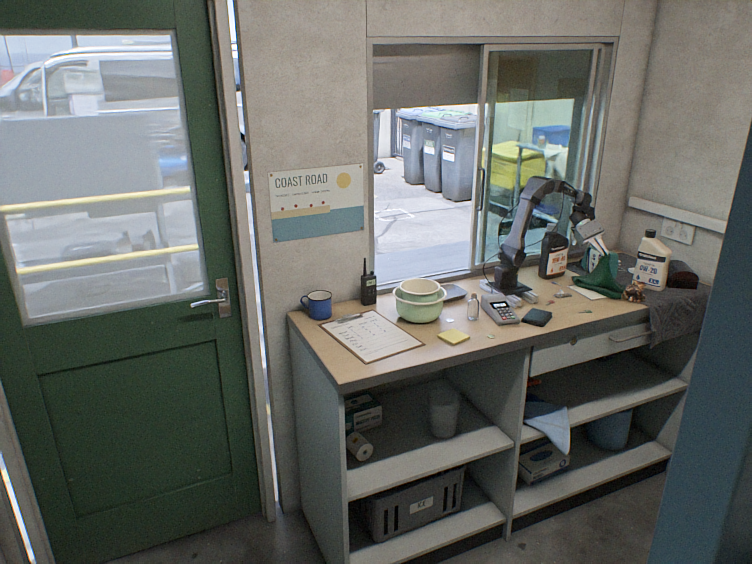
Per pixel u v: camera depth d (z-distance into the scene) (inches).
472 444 81.23
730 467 9.12
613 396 91.97
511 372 79.39
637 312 81.06
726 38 80.88
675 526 10.33
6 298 67.37
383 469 76.60
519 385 78.15
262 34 67.37
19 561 77.68
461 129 265.97
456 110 308.94
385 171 354.99
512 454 82.57
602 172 97.15
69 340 72.03
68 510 79.94
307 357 75.03
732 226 8.43
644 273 86.91
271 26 67.47
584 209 89.25
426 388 94.69
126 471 82.16
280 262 78.36
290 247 78.21
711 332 9.03
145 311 74.75
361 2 70.81
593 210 91.14
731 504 9.26
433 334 74.61
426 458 78.56
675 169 91.70
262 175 73.17
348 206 79.60
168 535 88.28
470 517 87.11
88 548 83.31
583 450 101.26
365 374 65.64
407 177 321.32
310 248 79.50
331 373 65.88
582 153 94.29
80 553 83.04
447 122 269.67
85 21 61.25
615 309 81.10
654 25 90.89
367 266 84.33
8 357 69.72
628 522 91.71
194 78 67.56
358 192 79.50
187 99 68.03
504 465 85.04
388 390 94.23
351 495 72.21
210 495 88.93
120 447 80.49
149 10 63.32
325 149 75.45
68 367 73.13
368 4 71.25
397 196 295.02
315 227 78.63
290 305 81.29
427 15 74.89
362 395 86.71
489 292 87.03
